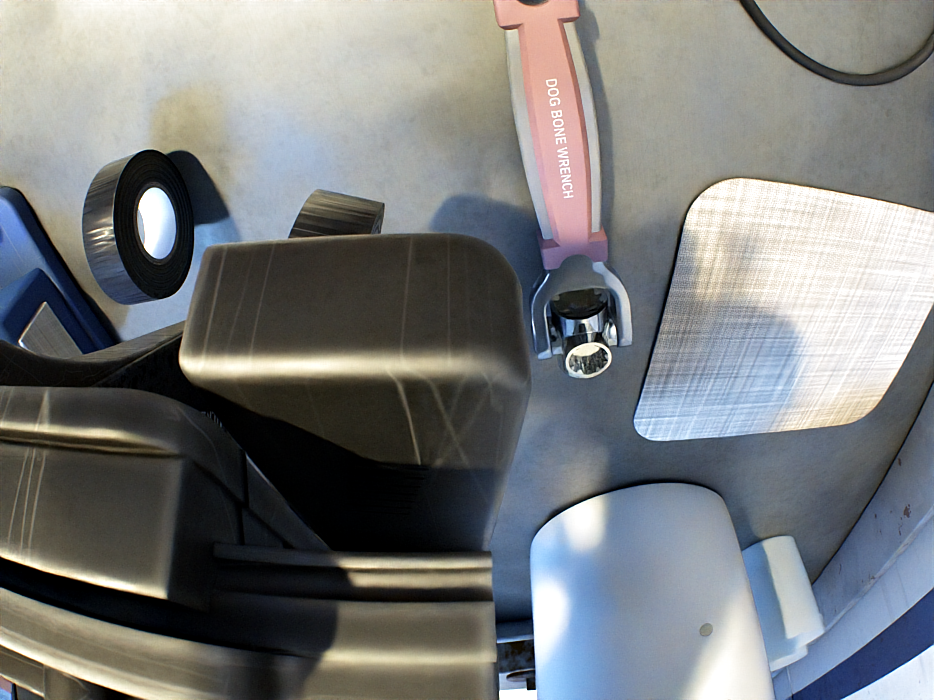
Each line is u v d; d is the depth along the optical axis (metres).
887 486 0.434
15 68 0.167
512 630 0.606
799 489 0.440
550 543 0.420
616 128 0.221
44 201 0.225
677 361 0.315
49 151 0.205
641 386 0.333
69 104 0.190
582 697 0.312
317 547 0.053
